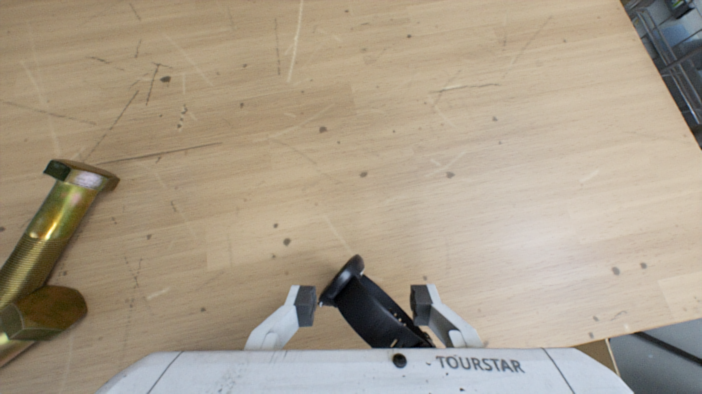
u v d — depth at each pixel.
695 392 0.961
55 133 0.238
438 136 0.236
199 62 0.255
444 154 0.232
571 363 0.094
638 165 0.229
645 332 1.009
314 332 0.198
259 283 0.206
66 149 0.234
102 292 0.205
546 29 0.264
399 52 0.258
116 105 0.244
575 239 0.214
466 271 0.208
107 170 0.229
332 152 0.233
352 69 0.253
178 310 0.202
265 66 0.254
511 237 0.214
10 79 0.251
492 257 0.210
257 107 0.244
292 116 0.241
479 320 0.199
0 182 0.227
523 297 0.203
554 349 0.100
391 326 0.128
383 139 0.235
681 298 0.203
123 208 0.221
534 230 0.216
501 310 0.201
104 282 0.207
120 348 0.196
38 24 0.267
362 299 0.133
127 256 0.212
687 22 1.089
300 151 0.233
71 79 0.251
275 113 0.242
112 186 0.218
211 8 0.271
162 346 0.196
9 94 0.247
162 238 0.215
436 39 0.261
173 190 0.225
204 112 0.242
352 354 0.098
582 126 0.238
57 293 0.190
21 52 0.259
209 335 0.197
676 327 1.012
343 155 0.232
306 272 0.208
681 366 0.981
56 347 0.196
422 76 0.251
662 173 0.227
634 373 0.976
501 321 0.199
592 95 0.245
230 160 0.231
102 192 0.224
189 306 0.202
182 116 0.242
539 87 0.248
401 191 0.224
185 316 0.201
